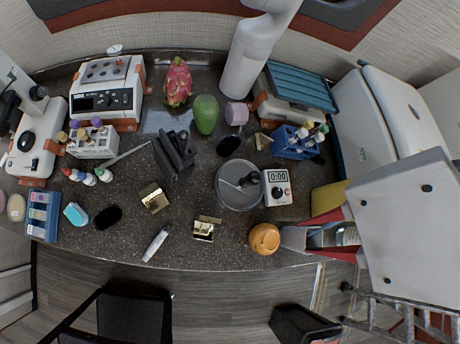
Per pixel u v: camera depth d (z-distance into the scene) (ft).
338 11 0.425
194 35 1.110
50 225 1.120
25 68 1.451
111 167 1.259
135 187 1.199
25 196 1.320
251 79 0.993
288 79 0.884
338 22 0.487
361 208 0.255
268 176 1.013
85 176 1.093
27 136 1.207
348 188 0.299
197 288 3.453
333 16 0.472
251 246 0.927
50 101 1.328
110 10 0.898
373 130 0.551
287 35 0.817
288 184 0.976
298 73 0.909
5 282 2.801
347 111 0.767
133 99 1.123
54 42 1.172
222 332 3.016
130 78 1.104
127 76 1.114
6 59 0.741
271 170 1.021
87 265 3.922
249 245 0.994
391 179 0.166
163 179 1.185
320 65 0.927
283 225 0.981
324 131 0.750
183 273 3.595
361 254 0.265
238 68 0.945
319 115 0.933
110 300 3.065
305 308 2.487
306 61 0.969
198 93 1.318
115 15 0.948
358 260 0.272
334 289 2.611
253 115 1.207
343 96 0.778
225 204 1.023
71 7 0.818
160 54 1.328
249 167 1.070
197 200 1.120
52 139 1.257
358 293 1.938
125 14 0.942
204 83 1.338
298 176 1.039
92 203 1.214
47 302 3.759
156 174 1.200
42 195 1.176
